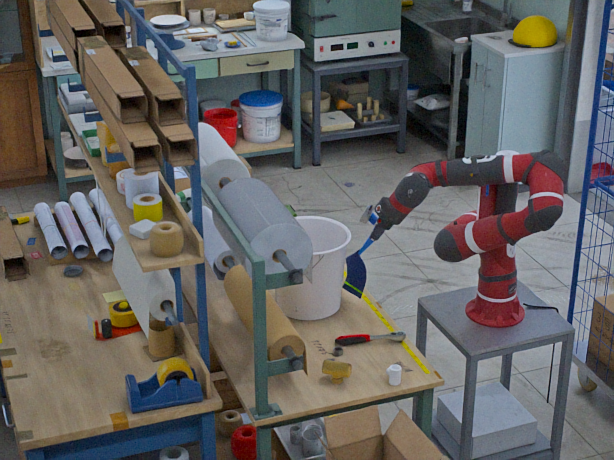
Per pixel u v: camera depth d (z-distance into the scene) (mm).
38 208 4252
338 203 6361
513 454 4057
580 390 4682
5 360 3439
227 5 6869
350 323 3631
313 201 6387
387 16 6678
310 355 3460
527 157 3493
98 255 3966
